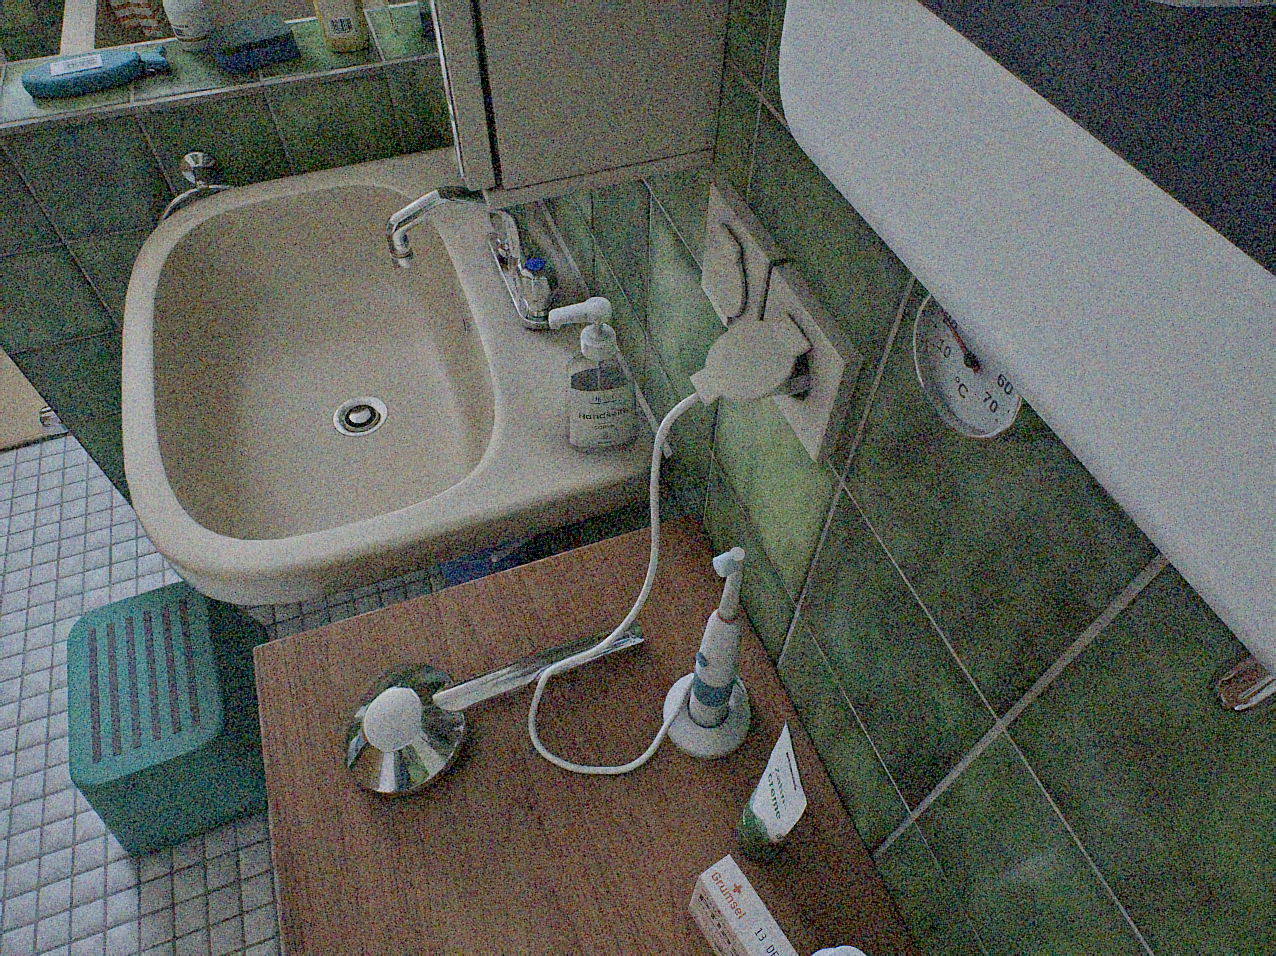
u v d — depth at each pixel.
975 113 0.148
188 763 1.241
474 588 0.721
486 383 0.926
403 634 0.694
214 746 1.251
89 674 1.306
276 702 0.657
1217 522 0.124
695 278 0.611
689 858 0.589
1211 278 0.114
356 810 0.608
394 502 0.944
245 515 0.917
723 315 0.533
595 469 0.791
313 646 0.687
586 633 0.696
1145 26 0.112
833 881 0.580
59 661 1.555
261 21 1.070
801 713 0.650
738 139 0.482
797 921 0.565
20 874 1.331
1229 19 0.102
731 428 0.624
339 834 0.597
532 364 0.876
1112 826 0.333
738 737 0.630
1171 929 0.317
